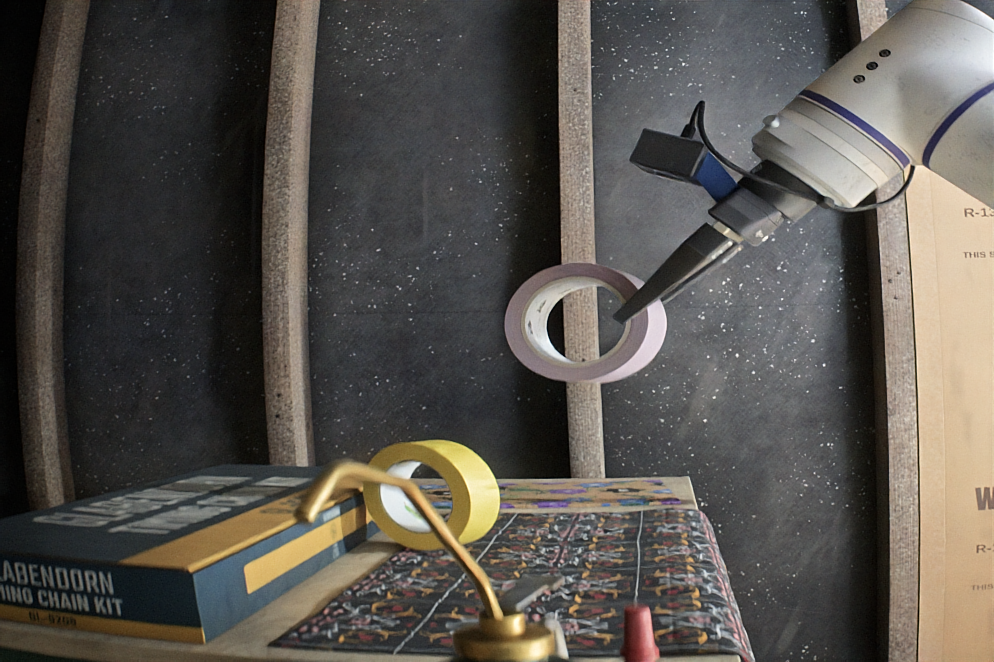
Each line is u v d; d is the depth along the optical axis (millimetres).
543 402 1570
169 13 1646
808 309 1598
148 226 1595
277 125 1532
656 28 1657
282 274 1501
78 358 1559
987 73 763
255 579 640
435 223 1606
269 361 1482
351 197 1609
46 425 1474
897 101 765
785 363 1586
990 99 741
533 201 1615
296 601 668
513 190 1616
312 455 1538
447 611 653
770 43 1657
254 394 1561
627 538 939
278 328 1489
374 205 1608
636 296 794
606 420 1567
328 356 1572
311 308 1584
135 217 1597
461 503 861
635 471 1557
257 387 1563
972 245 1530
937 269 1524
